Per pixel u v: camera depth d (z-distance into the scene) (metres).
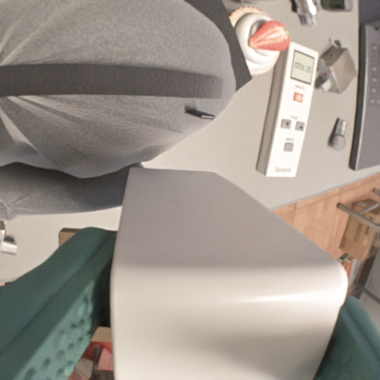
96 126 0.108
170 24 0.103
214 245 0.054
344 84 0.330
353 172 0.451
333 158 0.413
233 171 0.344
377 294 2.179
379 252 2.131
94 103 0.097
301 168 0.390
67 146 0.118
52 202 0.159
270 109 0.326
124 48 0.097
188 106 0.128
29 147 0.125
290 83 0.305
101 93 0.091
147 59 0.103
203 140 0.313
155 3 0.098
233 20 0.232
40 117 0.100
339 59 0.312
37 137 0.104
